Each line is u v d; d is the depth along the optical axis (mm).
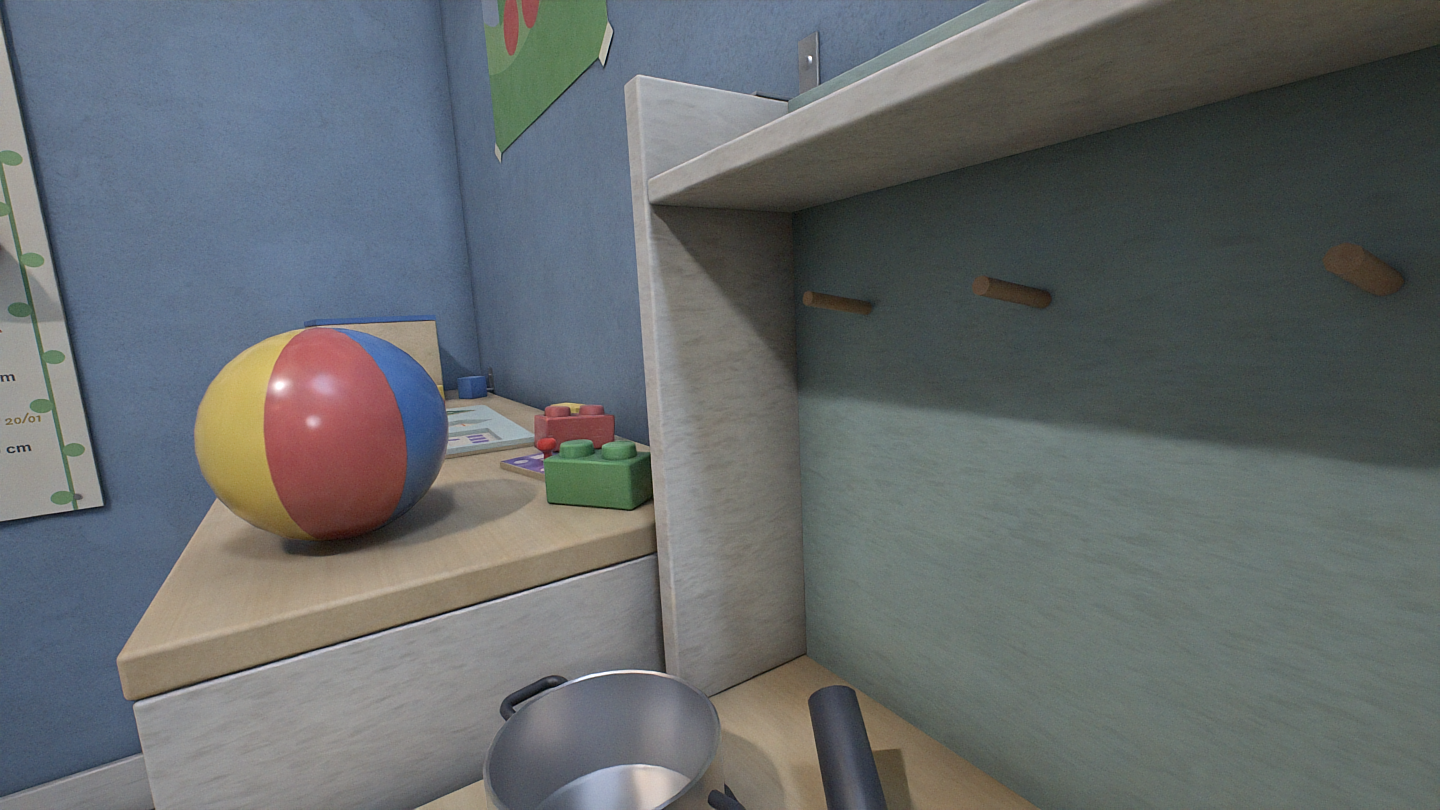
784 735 315
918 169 250
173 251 937
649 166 296
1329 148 163
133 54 892
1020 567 255
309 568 308
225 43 946
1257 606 189
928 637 301
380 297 1094
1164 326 200
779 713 332
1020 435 247
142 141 906
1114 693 229
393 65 1070
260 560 323
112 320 907
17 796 892
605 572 339
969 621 279
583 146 641
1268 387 180
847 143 204
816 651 377
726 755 303
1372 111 156
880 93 173
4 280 837
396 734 288
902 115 177
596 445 547
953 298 265
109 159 889
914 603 306
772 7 374
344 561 315
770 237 340
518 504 399
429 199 1121
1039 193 229
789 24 363
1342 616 173
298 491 296
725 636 350
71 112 864
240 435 288
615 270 613
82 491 899
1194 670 206
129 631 952
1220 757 203
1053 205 225
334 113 1031
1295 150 169
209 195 953
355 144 1051
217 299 971
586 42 599
